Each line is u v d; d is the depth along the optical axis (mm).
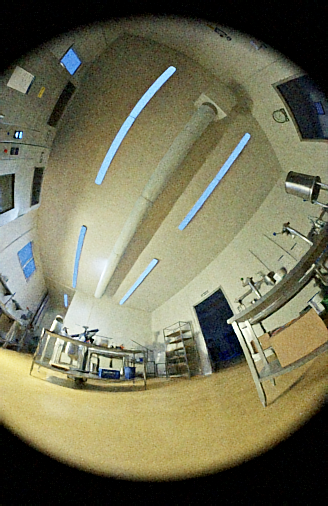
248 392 368
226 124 1392
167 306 4767
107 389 1100
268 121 932
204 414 308
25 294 2465
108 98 1049
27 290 2579
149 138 1668
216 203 2525
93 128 1403
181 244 3186
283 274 557
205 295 3333
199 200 2409
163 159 1644
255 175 2030
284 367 218
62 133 1301
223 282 2957
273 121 831
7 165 438
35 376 565
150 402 699
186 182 2231
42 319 4070
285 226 643
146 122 1463
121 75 727
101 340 3134
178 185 2267
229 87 766
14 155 453
